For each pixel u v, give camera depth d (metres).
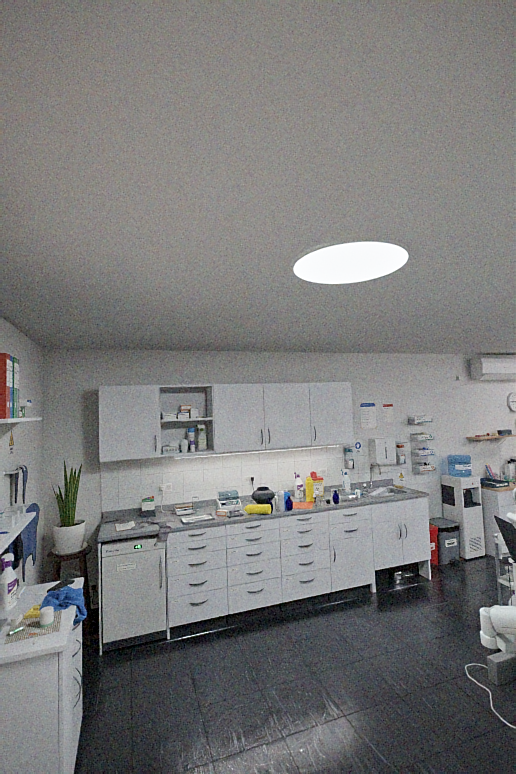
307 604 3.642
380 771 1.968
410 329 3.262
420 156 0.970
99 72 0.698
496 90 0.772
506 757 2.019
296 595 3.550
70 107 0.774
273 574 3.492
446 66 0.712
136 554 3.122
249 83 0.733
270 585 3.475
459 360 5.134
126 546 3.101
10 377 1.779
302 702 2.447
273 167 0.992
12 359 1.814
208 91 0.748
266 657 2.901
